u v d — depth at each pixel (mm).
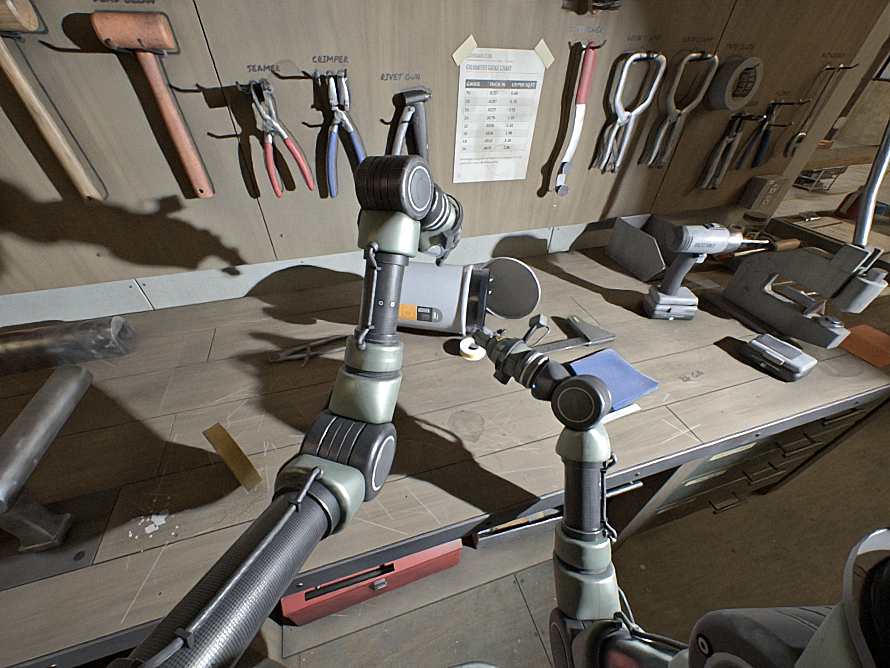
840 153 1567
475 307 762
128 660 216
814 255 783
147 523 528
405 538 517
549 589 1215
